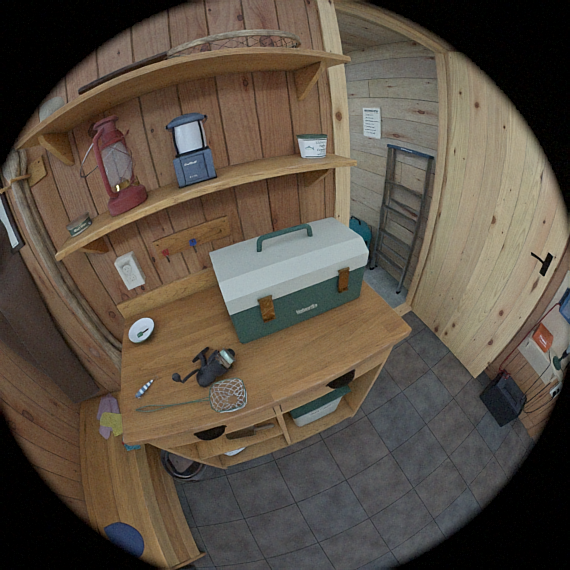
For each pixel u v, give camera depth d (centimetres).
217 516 77.7
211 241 75.2
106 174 35.5
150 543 36.5
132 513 46.6
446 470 75.9
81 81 23.5
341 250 58.3
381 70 102.6
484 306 100.1
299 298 59.8
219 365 52.6
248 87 47.2
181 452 64.0
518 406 69.6
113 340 74.0
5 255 34.4
